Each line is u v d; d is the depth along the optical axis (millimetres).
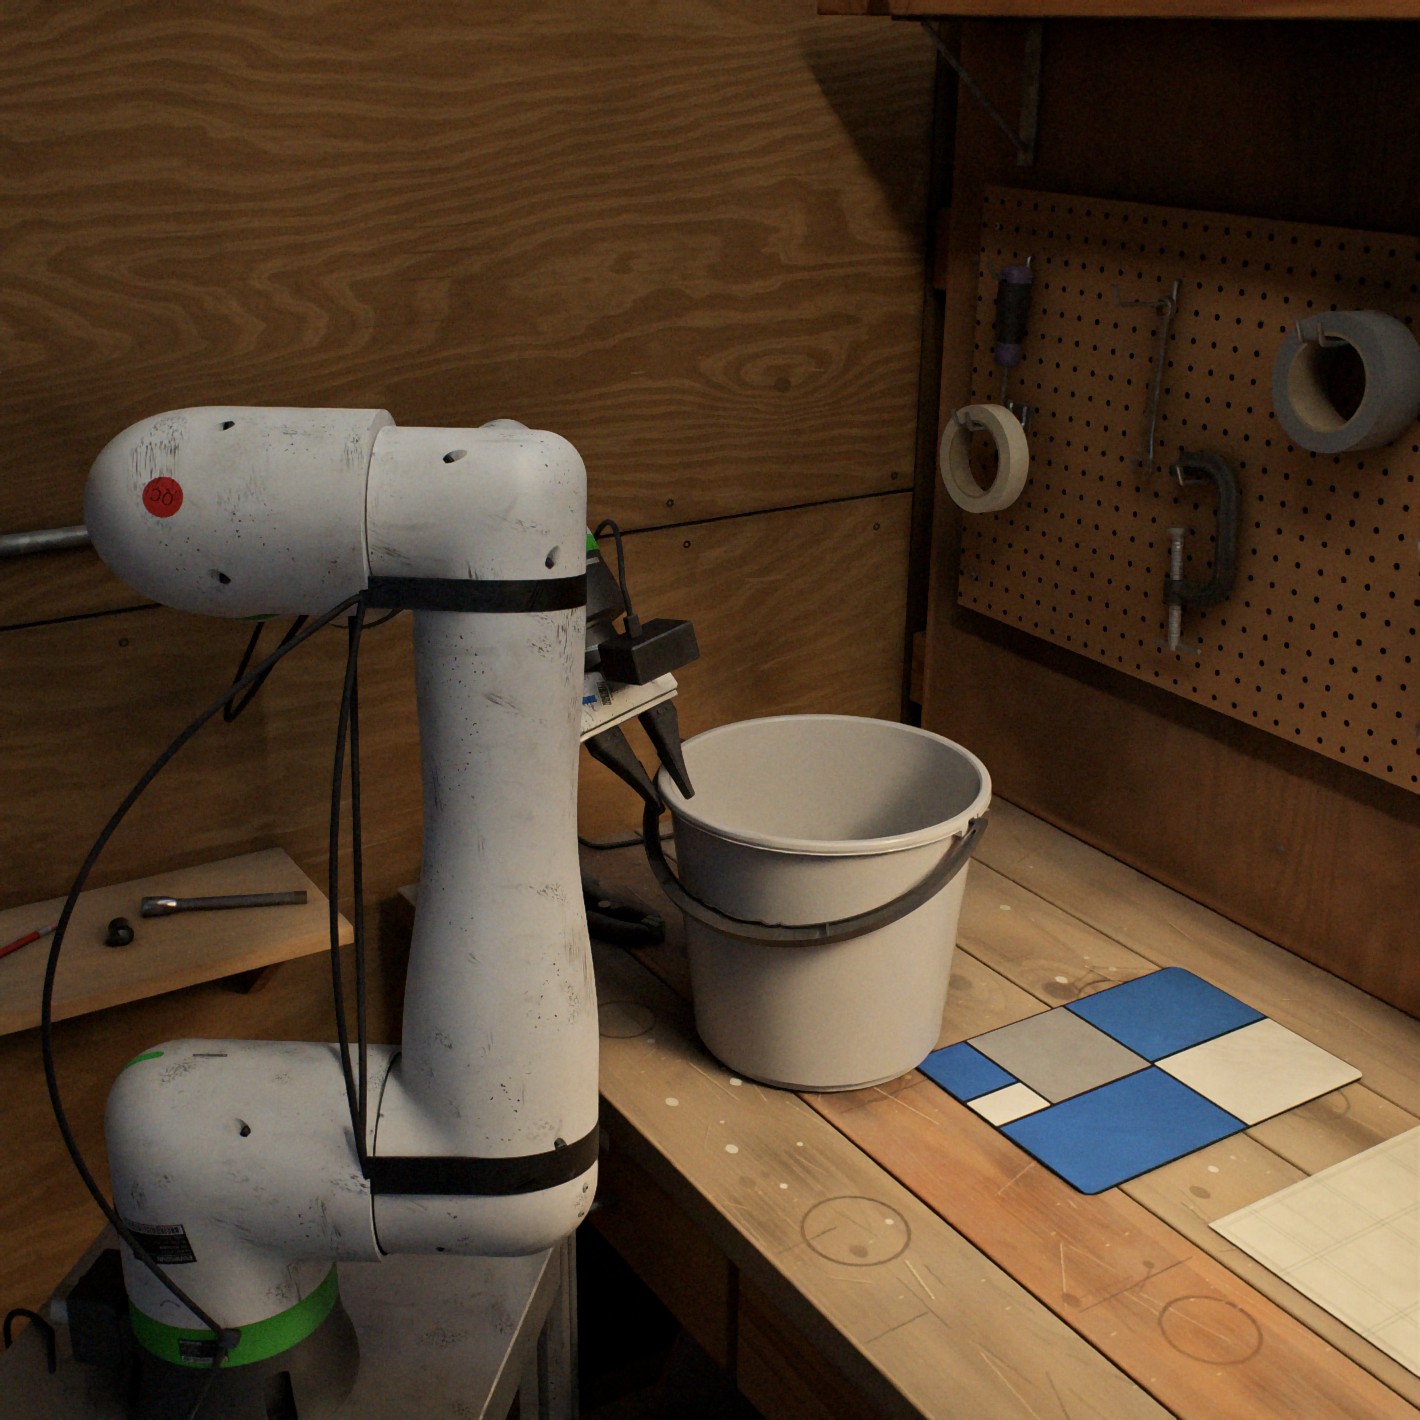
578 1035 1086
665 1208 1460
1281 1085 1494
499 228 1710
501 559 1013
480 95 1658
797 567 2039
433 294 1695
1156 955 1706
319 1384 1163
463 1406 1182
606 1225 1570
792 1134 1424
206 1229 1082
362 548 1008
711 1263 1406
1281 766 1679
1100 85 1713
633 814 2024
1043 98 1781
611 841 1927
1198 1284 1259
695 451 1912
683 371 1872
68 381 1540
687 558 1952
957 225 1926
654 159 1776
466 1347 1235
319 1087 1093
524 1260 1322
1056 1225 1319
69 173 1487
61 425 1548
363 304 1661
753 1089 1483
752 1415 1982
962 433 1871
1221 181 1610
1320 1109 1465
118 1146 1089
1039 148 1798
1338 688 1576
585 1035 1093
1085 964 1687
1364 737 1562
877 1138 1420
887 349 2009
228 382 1616
